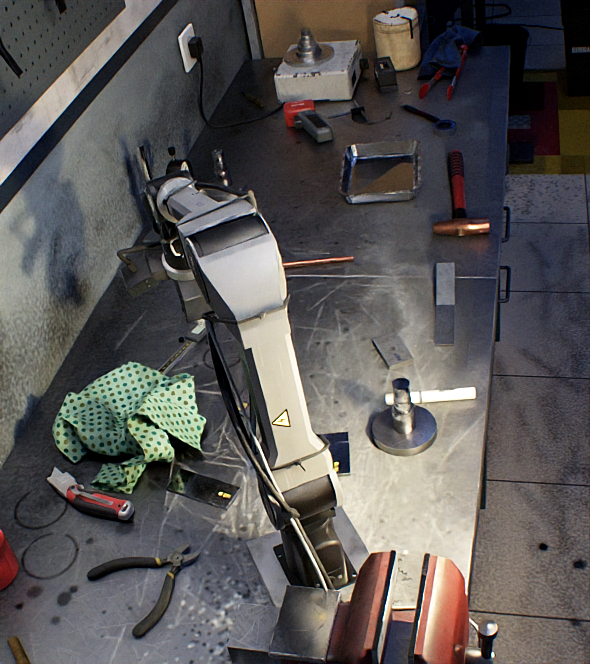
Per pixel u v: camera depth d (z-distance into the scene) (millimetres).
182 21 1998
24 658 1100
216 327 1540
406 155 1838
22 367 1443
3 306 1383
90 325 1624
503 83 2007
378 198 1712
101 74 1645
